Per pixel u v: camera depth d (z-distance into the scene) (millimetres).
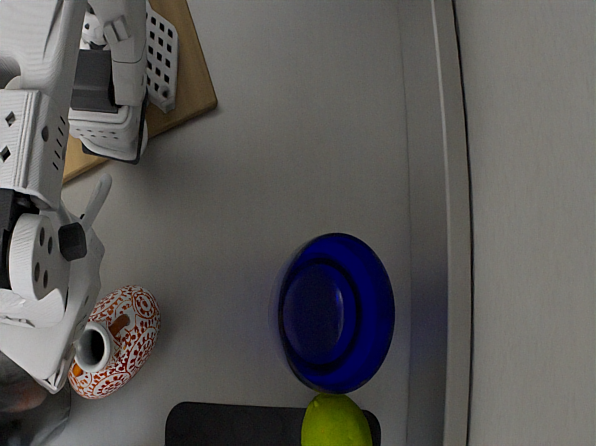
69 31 177
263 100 428
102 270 426
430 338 375
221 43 430
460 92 347
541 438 246
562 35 214
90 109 309
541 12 232
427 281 384
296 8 431
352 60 429
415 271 411
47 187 174
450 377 341
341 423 366
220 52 430
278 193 426
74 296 240
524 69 261
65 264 200
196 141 428
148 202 427
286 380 422
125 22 255
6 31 173
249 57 430
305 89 428
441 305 355
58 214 200
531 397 261
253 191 426
